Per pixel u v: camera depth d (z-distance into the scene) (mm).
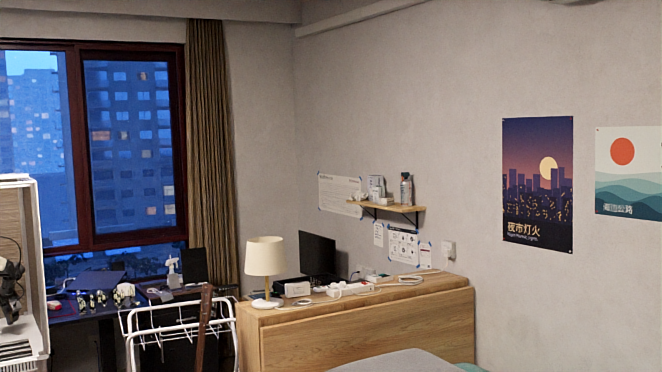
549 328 2919
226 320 3225
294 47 4938
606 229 2613
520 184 3003
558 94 2772
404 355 2853
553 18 2763
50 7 3950
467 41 3244
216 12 4469
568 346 2831
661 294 2423
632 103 2467
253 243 2866
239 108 4801
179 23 4535
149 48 4453
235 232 4809
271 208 4990
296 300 3030
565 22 2710
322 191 4721
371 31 3995
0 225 3196
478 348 3353
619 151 2531
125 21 4354
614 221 2577
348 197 4399
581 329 2762
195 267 4252
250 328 2865
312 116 4768
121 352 4499
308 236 4632
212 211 4652
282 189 5025
